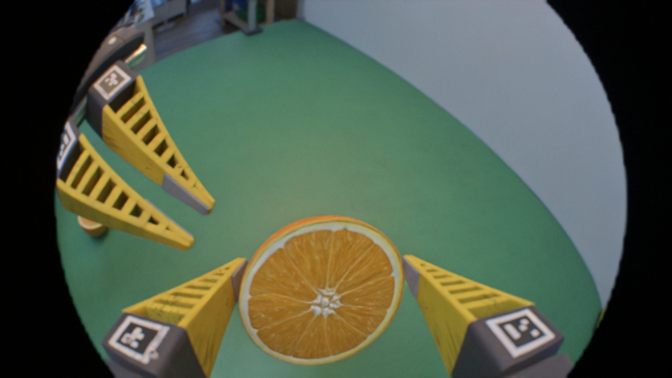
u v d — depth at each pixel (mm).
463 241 437
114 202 73
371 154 516
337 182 467
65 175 57
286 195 438
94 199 66
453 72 573
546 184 500
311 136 521
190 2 3086
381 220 438
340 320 123
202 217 393
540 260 436
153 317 70
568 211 467
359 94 625
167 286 323
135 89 93
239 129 508
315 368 300
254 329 109
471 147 582
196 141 477
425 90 670
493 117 548
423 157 534
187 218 388
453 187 502
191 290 87
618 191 297
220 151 471
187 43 2512
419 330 345
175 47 2454
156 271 331
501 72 470
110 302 278
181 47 2448
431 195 482
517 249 443
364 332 130
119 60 82
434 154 545
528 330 56
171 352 51
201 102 544
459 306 77
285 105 565
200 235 376
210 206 105
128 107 84
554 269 428
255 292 105
